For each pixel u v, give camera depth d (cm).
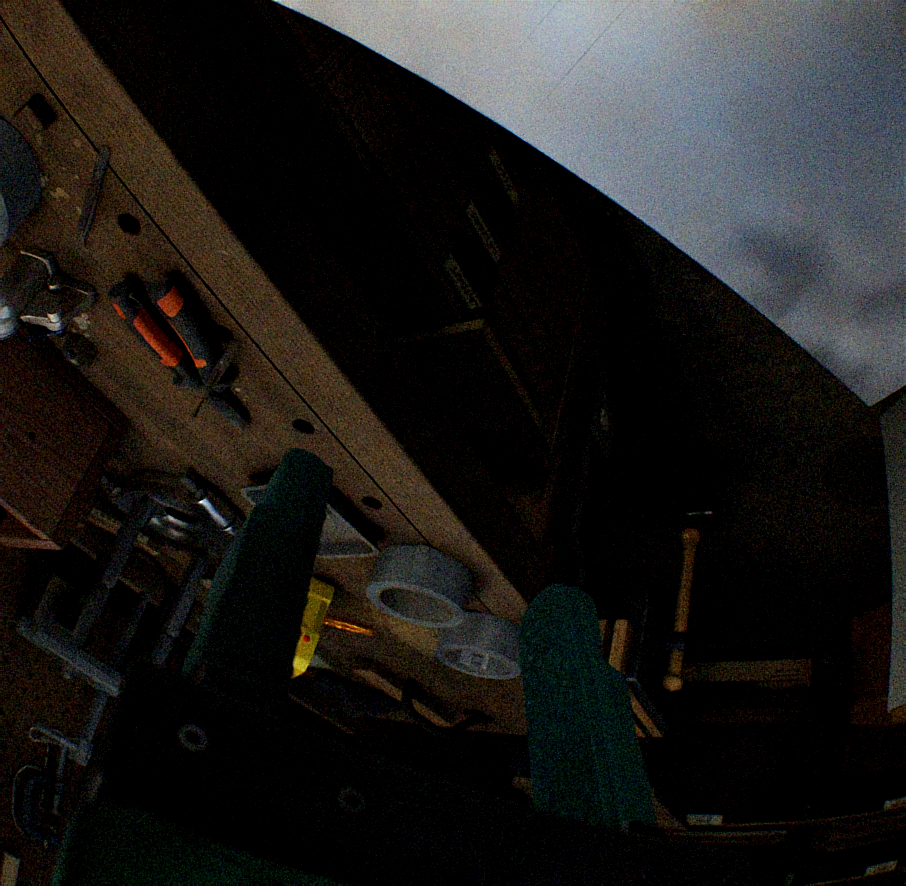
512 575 81.2
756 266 38.2
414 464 66.5
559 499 107.8
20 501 61.5
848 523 198.9
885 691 204.7
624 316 162.4
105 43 38.7
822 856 240.2
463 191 91.6
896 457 149.6
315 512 14.8
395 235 79.8
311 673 132.7
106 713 101.1
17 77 40.0
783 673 269.9
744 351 160.1
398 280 85.2
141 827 6.4
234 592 11.8
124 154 44.9
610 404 116.2
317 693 138.8
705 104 31.5
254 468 74.7
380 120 76.4
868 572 216.3
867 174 31.0
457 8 30.9
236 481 78.1
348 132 71.1
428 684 118.8
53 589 92.5
